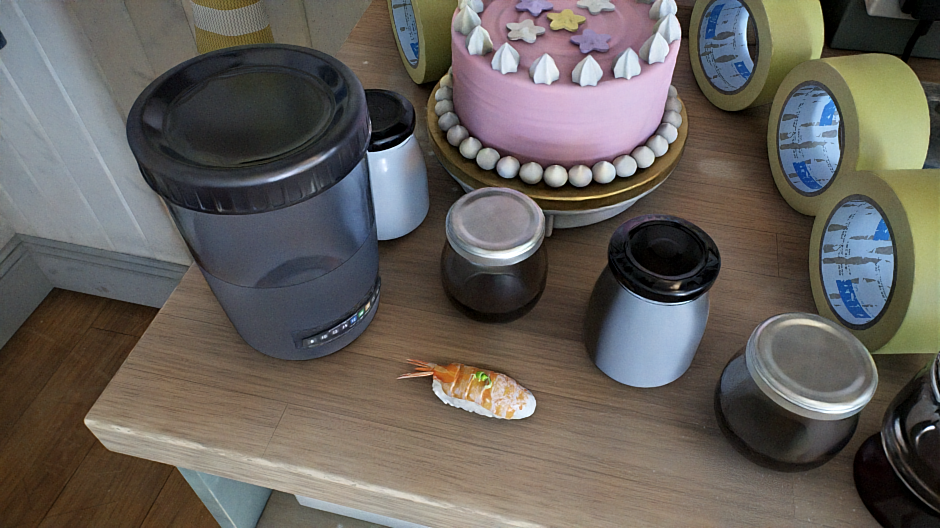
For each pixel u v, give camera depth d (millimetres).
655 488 386
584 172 460
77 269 1559
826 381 344
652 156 474
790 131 536
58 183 1364
